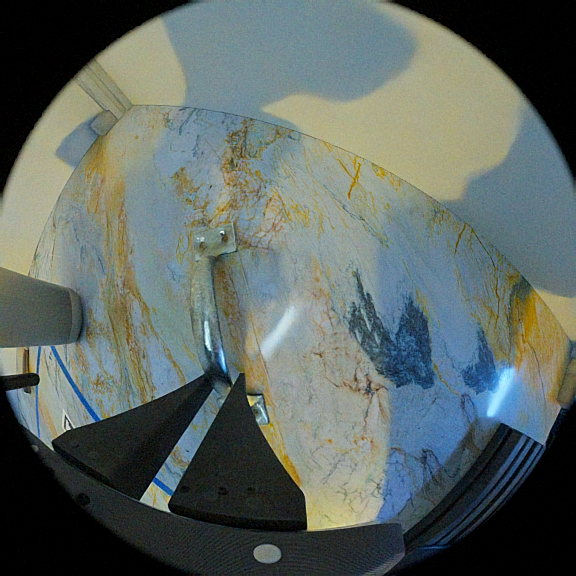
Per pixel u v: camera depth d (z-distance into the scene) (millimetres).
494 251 160
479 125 79
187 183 202
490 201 124
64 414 185
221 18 74
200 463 57
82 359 191
